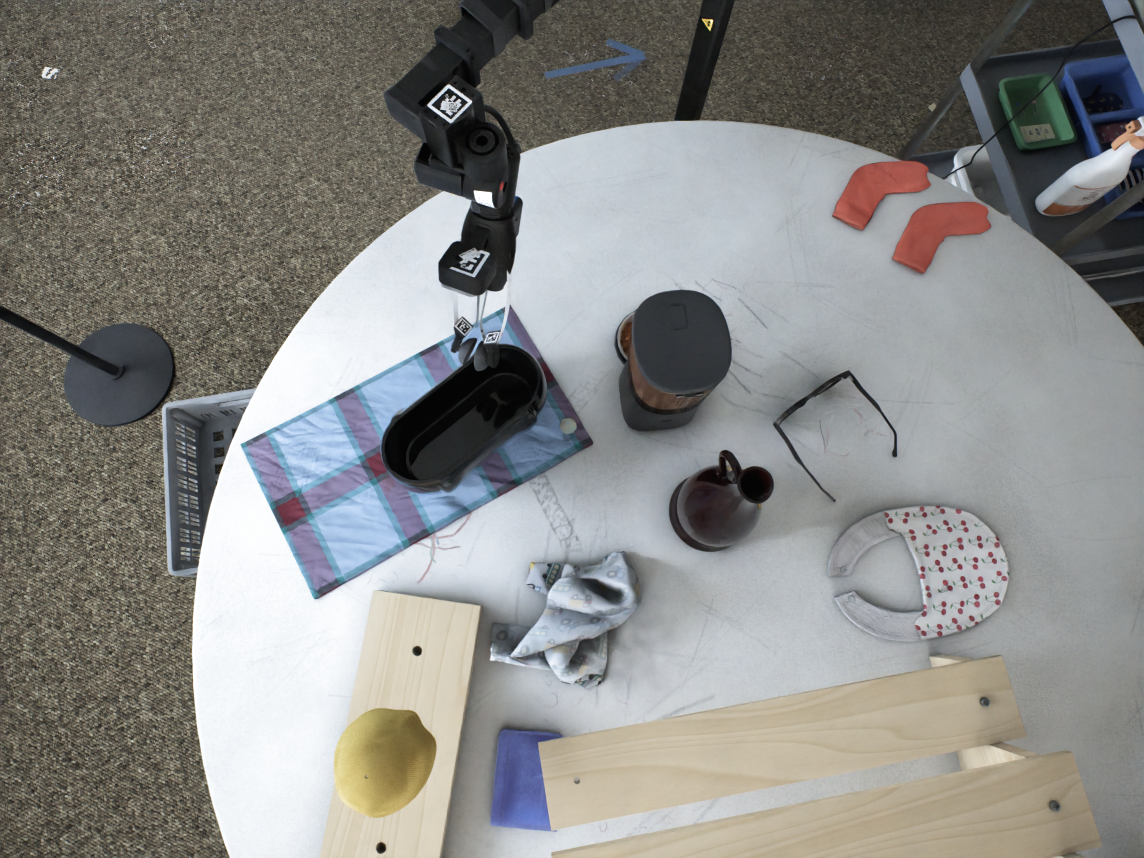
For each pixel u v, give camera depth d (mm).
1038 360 1112
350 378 1095
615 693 986
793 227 1165
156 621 1712
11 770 1628
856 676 994
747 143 1204
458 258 755
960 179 1726
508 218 778
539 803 937
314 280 1935
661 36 2142
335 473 1057
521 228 1161
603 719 977
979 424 1086
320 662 992
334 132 2050
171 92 2078
